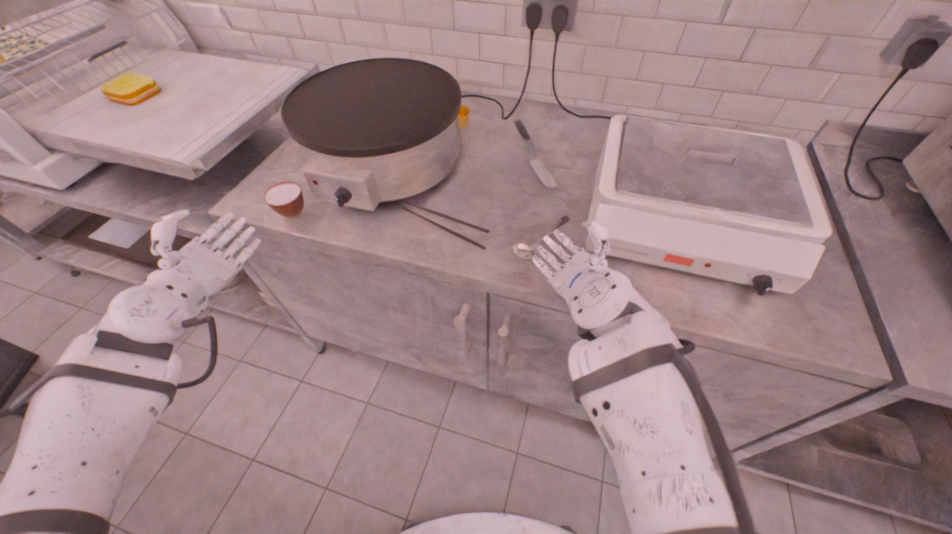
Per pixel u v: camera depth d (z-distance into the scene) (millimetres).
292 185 839
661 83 1013
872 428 1168
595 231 546
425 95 850
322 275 929
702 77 973
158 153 915
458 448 1349
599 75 1045
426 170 824
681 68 972
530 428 1388
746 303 689
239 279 1528
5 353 1479
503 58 1088
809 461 1129
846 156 954
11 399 1485
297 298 1097
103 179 1101
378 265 814
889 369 631
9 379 1490
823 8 806
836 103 929
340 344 1306
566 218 824
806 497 1241
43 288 1820
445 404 1447
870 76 869
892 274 725
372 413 1430
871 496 1072
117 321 407
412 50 1152
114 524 1224
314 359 1570
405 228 821
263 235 862
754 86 953
